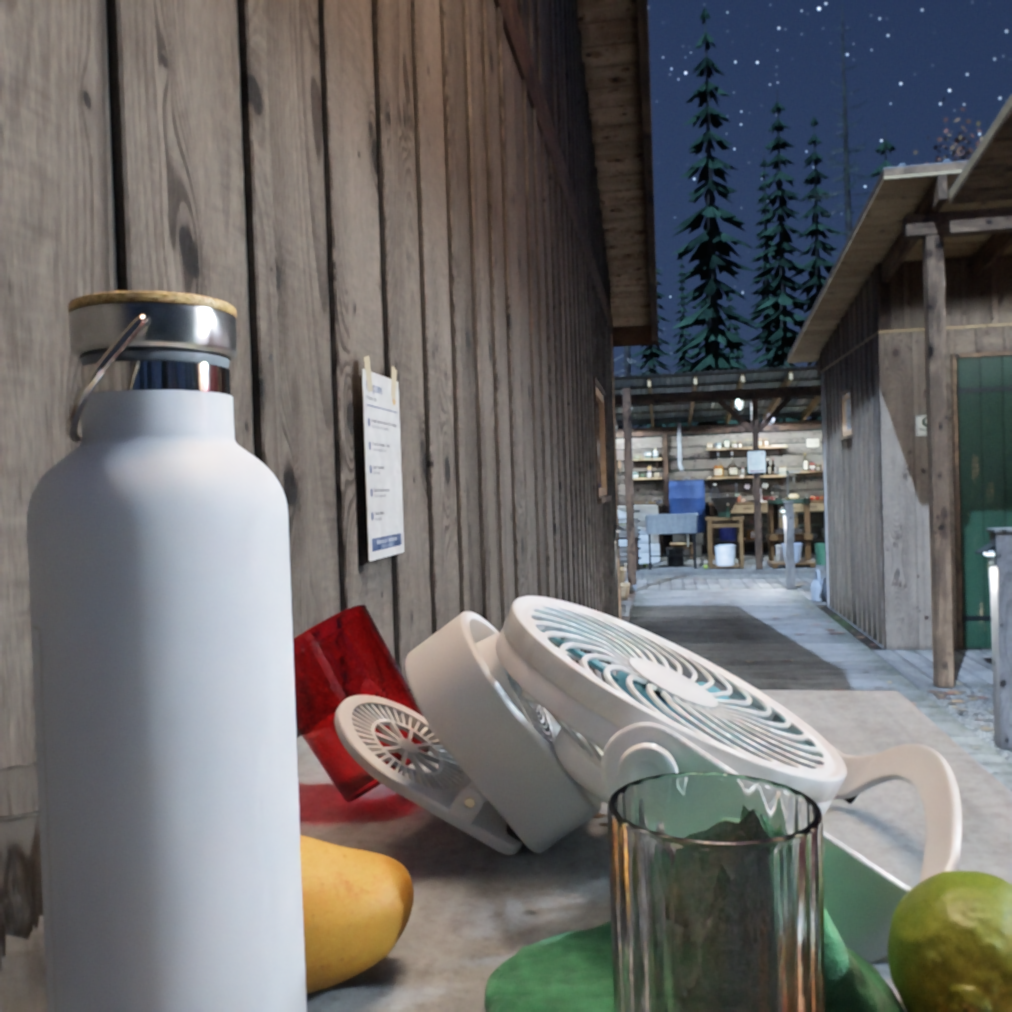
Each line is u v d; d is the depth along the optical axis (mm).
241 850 254
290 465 855
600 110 5005
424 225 1344
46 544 246
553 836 498
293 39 892
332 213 965
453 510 1512
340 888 366
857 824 534
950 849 396
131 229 592
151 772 242
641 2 4166
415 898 457
